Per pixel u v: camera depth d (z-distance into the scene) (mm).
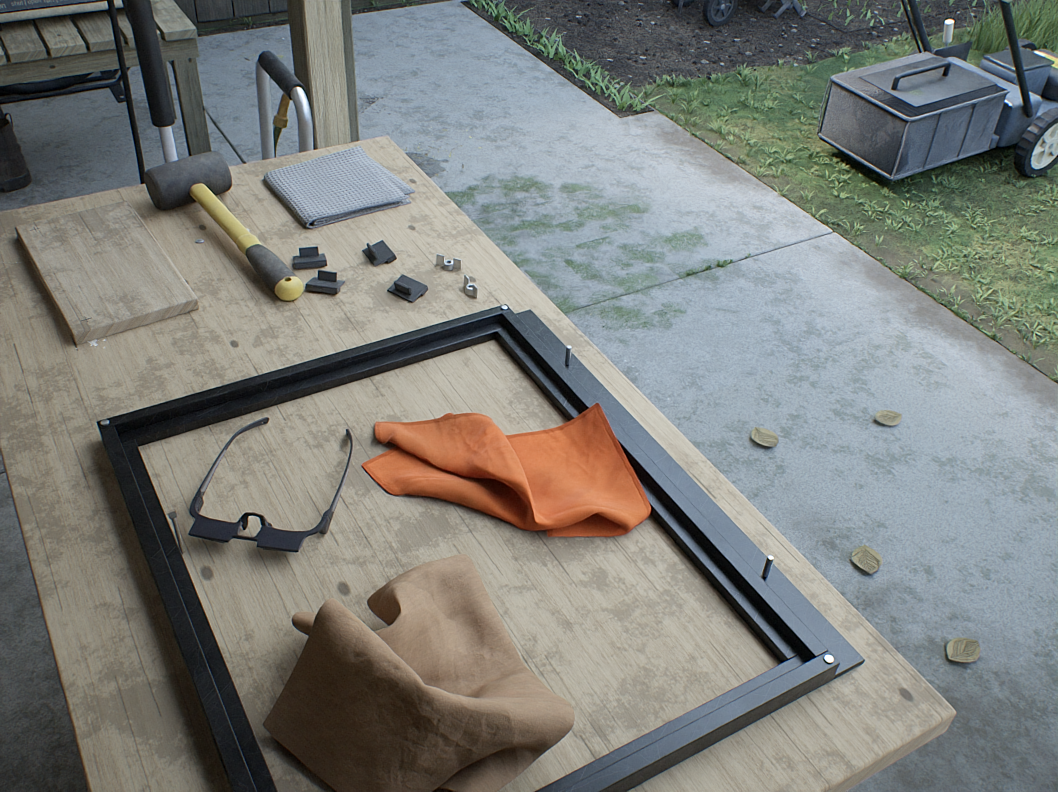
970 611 1884
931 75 3171
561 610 873
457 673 810
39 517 925
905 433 2260
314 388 1070
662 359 2428
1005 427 2293
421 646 793
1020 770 1640
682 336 2503
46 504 937
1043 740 1685
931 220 3009
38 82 3327
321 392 1077
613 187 3066
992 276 2788
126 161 3039
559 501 953
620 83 3664
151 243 1252
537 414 1067
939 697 825
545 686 795
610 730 787
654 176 3132
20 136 3125
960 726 1697
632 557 923
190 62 2765
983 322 2616
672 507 952
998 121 3214
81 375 1079
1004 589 1929
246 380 1049
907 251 2867
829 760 777
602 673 827
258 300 1199
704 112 3510
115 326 1131
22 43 2564
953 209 3067
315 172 1419
